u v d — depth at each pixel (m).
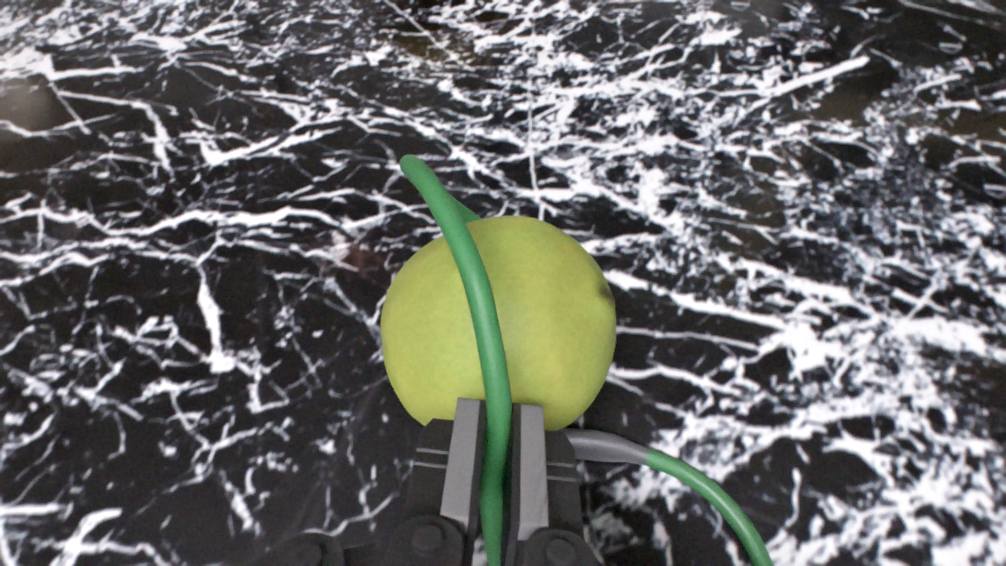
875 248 0.232
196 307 0.250
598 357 0.173
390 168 0.273
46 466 0.225
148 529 0.211
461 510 0.114
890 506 0.192
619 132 0.269
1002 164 0.243
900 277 0.226
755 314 0.225
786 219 0.242
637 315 0.229
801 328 0.221
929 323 0.217
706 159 0.258
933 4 0.285
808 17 0.289
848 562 0.186
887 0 0.289
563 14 0.307
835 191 0.245
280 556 0.101
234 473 0.217
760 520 0.194
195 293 0.253
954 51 0.271
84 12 0.344
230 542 0.206
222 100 0.302
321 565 0.100
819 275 0.230
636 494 0.201
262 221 0.266
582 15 0.305
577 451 0.201
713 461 0.203
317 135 0.286
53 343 0.248
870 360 0.213
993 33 0.274
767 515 0.194
